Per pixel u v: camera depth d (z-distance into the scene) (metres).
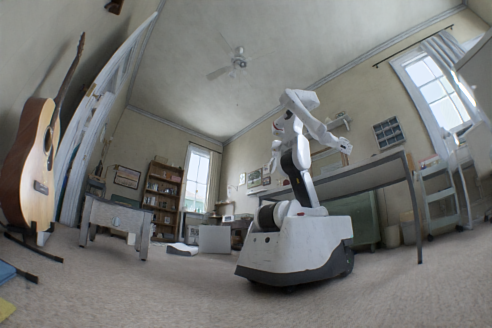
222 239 2.548
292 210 0.878
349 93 2.812
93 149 2.042
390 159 0.930
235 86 3.692
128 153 3.768
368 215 1.654
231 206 4.516
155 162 3.965
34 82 0.368
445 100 2.295
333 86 3.140
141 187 3.756
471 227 0.617
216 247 2.478
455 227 0.924
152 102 4.061
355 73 2.788
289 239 0.739
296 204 0.912
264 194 1.765
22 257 0.185
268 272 0.682
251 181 4.191
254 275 0.730
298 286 0.749
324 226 0.822
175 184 4.300
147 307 0.359
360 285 0.583
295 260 0.680
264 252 0.775
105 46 1.079
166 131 4.679
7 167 0.172
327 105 3.146
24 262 0.173
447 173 1.277
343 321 0.308
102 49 1.051
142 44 2.478
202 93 3.871
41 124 0.321
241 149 4.985
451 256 0.419
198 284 0.743
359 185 1.514
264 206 0.984
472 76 0.272
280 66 3.180
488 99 0.215
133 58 2.333
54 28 0.335
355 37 2.380
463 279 0.183
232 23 2.402
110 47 1.206
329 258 0.718
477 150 0.673
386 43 2.271
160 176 4.151
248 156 4.623
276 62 3.101
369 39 2.340
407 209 1.611
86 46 0.752
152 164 4.088
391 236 1.468
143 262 0.994
